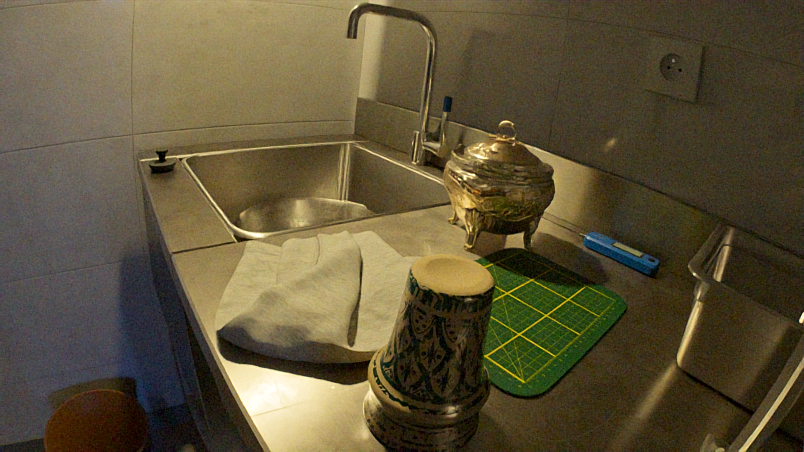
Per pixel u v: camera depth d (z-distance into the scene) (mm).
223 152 826
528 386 287
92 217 799
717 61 412
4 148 619
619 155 572
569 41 603
